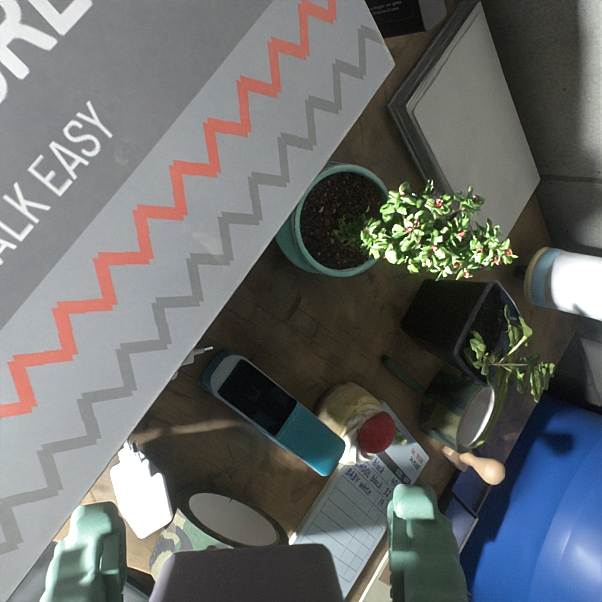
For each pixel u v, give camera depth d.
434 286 0.581
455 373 0.631
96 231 0.216
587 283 0.626
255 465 0.492
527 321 0.789
